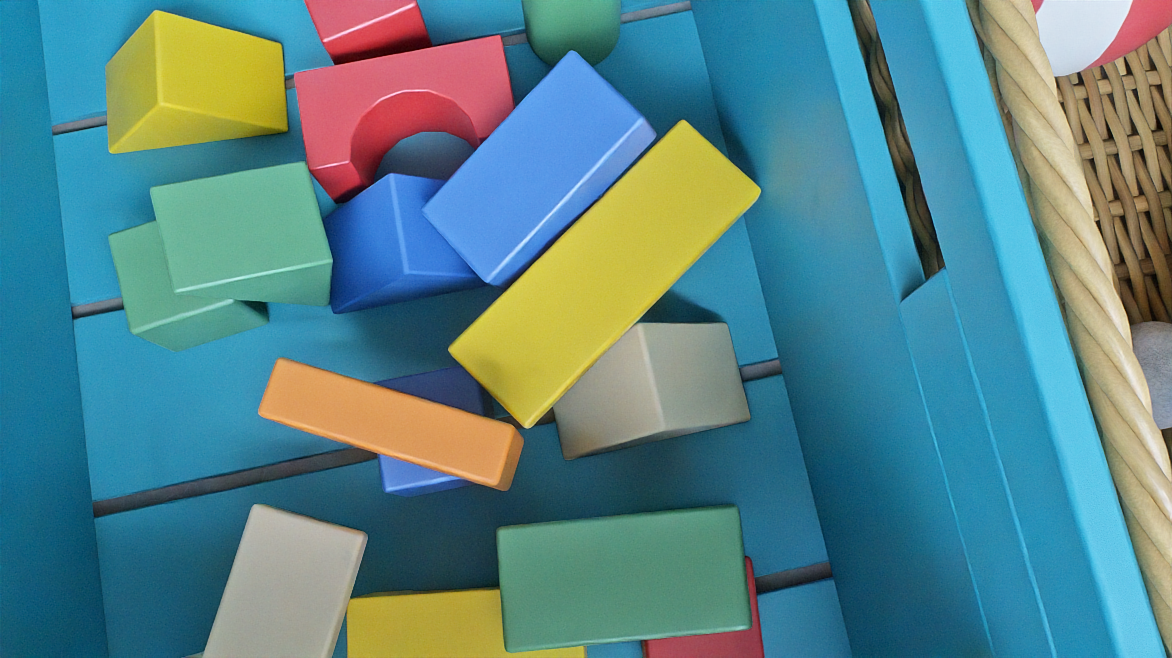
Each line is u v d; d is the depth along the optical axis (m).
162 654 0.381
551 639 0.323
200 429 0.398
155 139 0.411
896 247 0.251
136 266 0.370
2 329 0.354
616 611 0.325
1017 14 0.218
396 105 0.390
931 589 0.267
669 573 0.327
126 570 0.387
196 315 0.368
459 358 0.352
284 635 0.334
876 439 0.289
